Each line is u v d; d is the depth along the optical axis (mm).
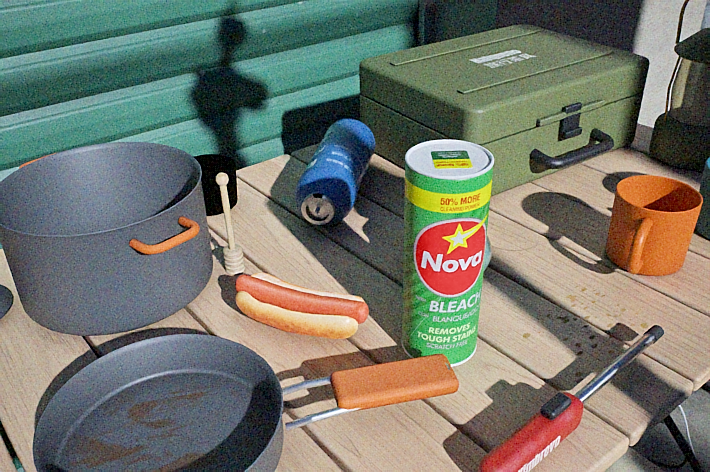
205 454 501
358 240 758
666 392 548
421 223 515
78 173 725
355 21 1236
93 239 570
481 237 525
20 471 1197
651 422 526
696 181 858
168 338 560
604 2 1379
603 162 911
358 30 1254
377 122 923
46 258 579
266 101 1201
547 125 833
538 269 701
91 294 596
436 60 911
